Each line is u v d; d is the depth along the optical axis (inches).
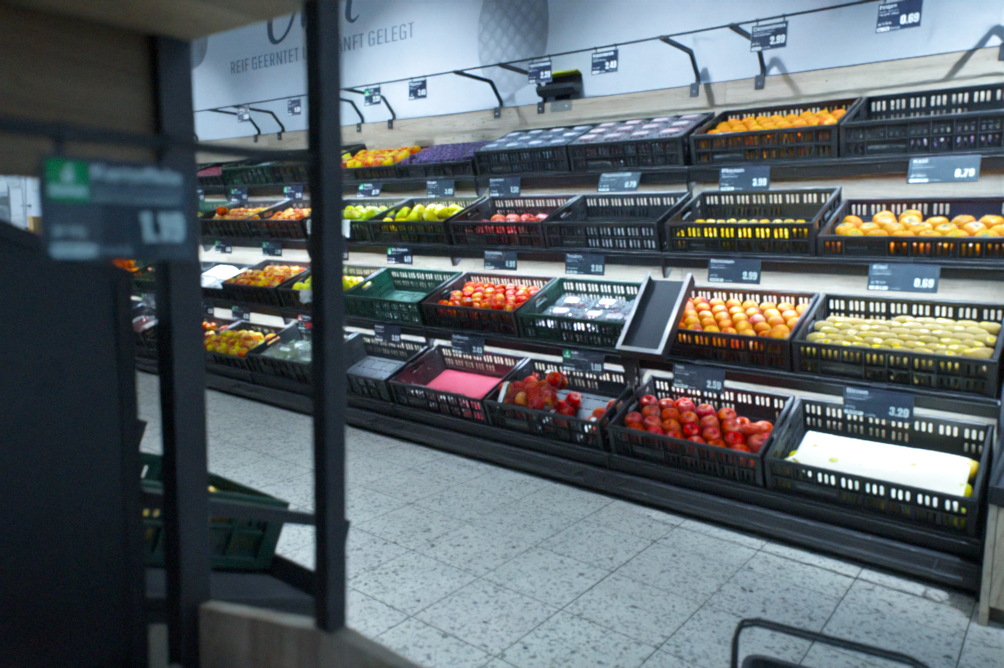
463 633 77.26
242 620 33.79
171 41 32.55
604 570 92.03
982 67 115.59
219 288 197.06
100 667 35.17
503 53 173.81
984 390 92.89
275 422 159.08
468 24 179.51
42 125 20.04
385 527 104.06
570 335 129.81
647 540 101.20
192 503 35.38
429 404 140.56
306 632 30.76
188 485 35.12
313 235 27.73
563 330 130.15
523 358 140.79
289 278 184.39
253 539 47.75
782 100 133.96
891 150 110.76
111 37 31.22
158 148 22.57
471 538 100.78
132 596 35.94
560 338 131.12
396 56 195.52
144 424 61.48
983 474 88.74
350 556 94.80
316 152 27.16
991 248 97.28
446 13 183.49
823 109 127.53
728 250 119.20
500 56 174.43
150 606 36.81
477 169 159.42
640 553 97.10
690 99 144.53
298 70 221.18
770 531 96.63
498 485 121.81
